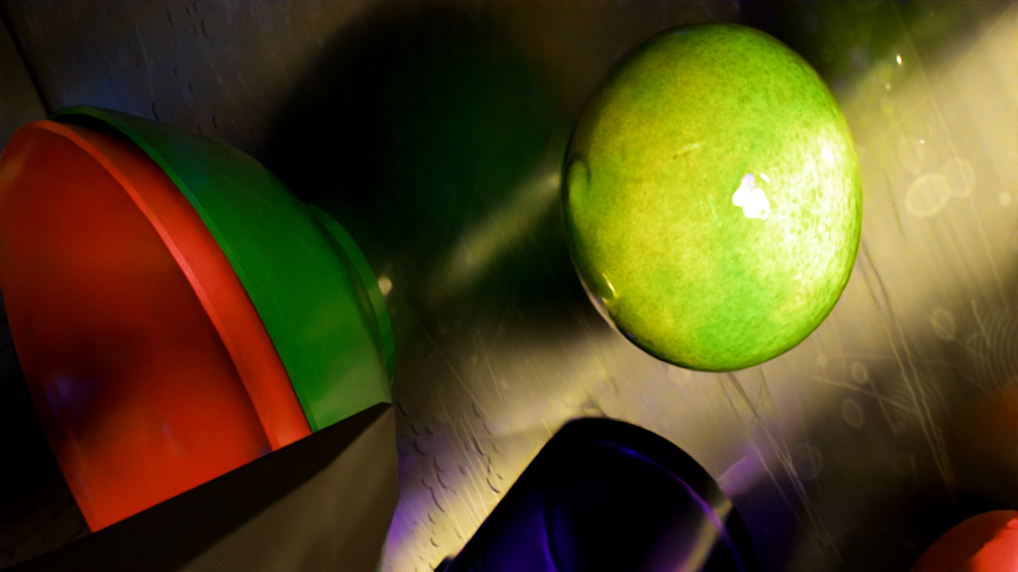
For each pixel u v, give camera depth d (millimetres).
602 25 180
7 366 312
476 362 244
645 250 126
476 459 261
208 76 274
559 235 209
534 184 208
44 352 264
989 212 144
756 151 120
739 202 120
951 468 167
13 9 352
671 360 140
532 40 192
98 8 304
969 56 137
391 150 234
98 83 324
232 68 264
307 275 194
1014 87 134
